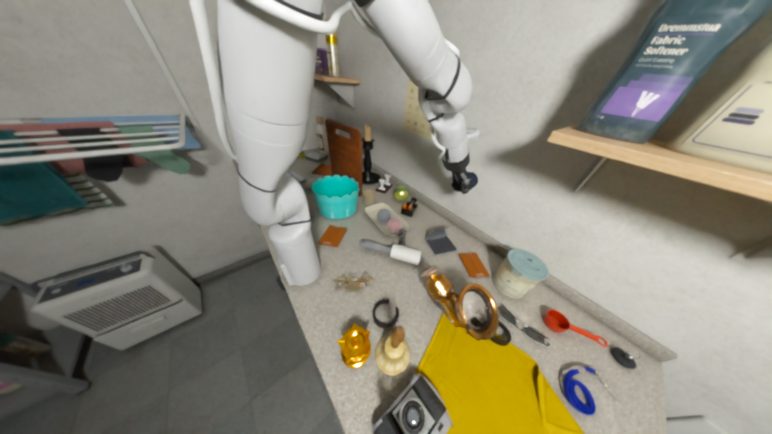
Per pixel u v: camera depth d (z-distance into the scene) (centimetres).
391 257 63.8
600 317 55.0
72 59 68.0
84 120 68.9
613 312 53.7
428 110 38.3
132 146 69.4
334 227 73.7
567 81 44.8
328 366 40.5
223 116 22.1
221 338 113.8
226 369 103.0
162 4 73.5
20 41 61.3
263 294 137.3
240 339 114.4
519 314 54.5
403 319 49.9
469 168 71.9
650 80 28.8
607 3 37.1
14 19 59.2
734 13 23.1
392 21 21.9
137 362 101.5
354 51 98.2
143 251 95.2
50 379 81.0
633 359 47.0
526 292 55.7
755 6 22.3
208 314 123.3
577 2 39.7
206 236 125.7
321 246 66.7
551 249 60.2
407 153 94.9
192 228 118.3
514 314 54.3
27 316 93.5
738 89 25.0
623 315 52.2
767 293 35.0
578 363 46.1
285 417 91.5
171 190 103.0
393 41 23.7
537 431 36.1
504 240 71.4
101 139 64.6
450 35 60.6
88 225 90.7
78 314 82.7
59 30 64.2
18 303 89.5
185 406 90.9
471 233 79.9
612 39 38.1
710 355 42.8
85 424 83.7
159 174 96.9
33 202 62.3
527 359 45.1
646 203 42.2
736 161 26.1
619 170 43.5
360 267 61.5
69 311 80.4
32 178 60.2
